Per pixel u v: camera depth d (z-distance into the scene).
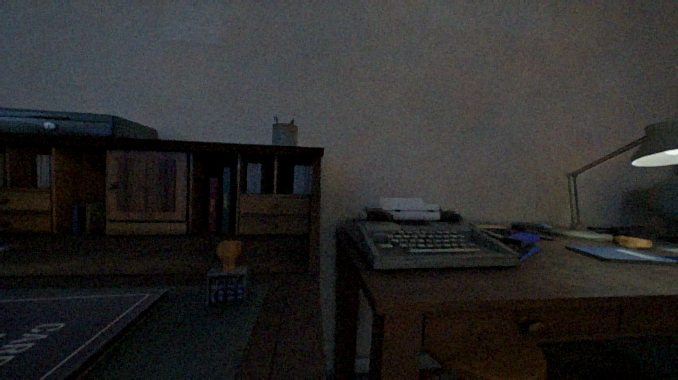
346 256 0.734
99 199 0.634
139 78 0.722
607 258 0.517
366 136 0.816
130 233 0.535
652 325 0.414
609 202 0.950
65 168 0.542
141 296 0.250
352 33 0.788
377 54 0.803
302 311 0.254
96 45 0.703
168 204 0.541
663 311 0.414
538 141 0.895
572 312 0.392
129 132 0.572
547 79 0.883
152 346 0.195
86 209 0.545
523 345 0.546
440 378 0.847
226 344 0.200
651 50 0.928
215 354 0.188
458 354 0.510
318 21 0.773
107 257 0.394
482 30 0.841
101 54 0.706
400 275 0.406
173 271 0.346
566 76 0.892
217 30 0.739
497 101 0.865
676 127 0.557
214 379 0.165
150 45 0.720
